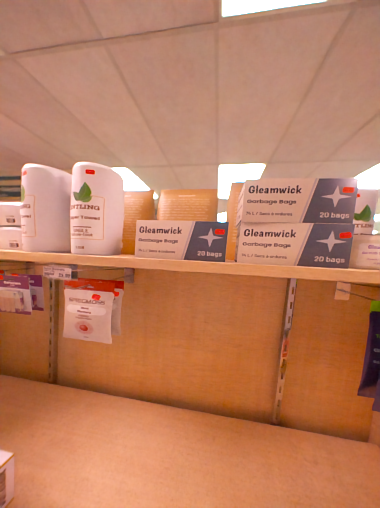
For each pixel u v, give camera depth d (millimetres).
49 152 1899
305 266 311
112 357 497
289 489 304
